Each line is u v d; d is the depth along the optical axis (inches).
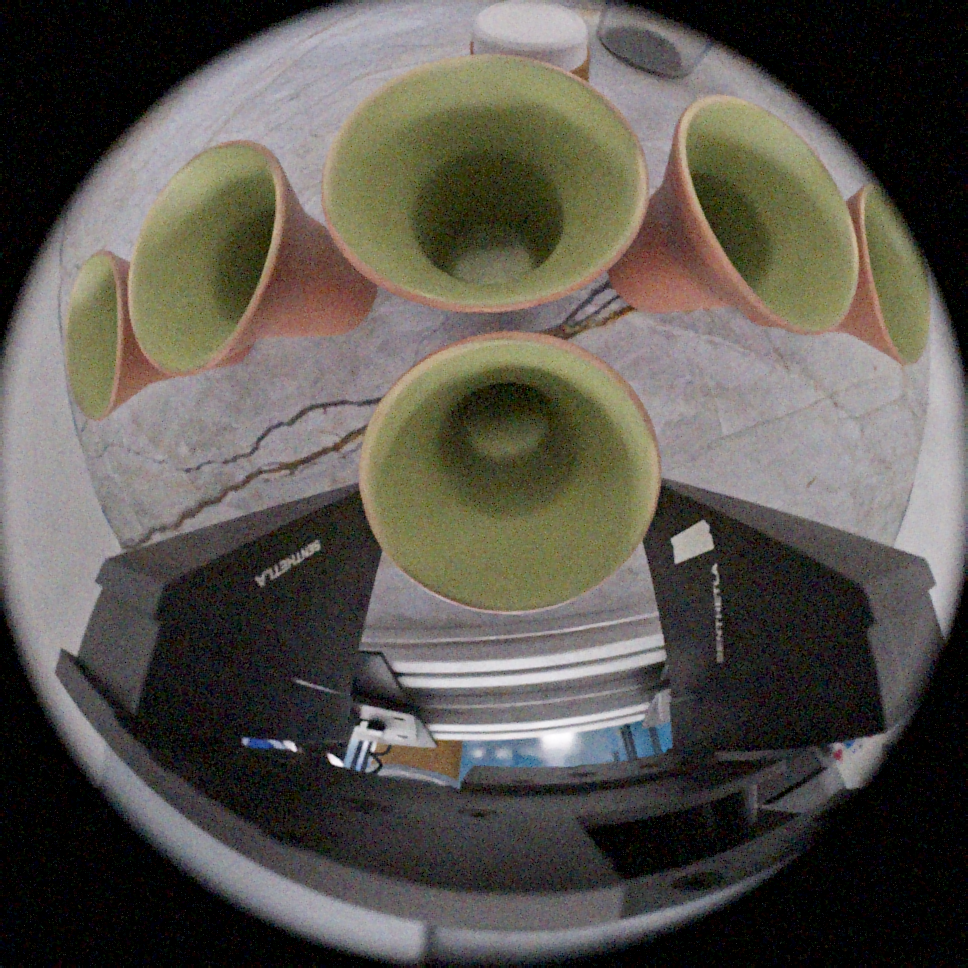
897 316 2.44
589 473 4.66
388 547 3.85
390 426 3.53
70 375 3.16
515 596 4.23
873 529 8.52
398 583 10.20
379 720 10.30
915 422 6.27
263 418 8.38
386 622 10.97
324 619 2.67
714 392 7.38
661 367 7.30
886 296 2.57
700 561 2.47
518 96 2.18
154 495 9.88
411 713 9.99
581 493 4.78
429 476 4.87
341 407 8.17
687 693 2.28
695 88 3.64
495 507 5.72
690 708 2.18
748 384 7.17
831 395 6.83
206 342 3.81
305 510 2.68
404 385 3.13
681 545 2.84
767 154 1.98
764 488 8.25
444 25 3.35
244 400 8.20
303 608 2.37
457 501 5.29
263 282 2.74
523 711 11.30
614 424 3.66
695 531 2.58
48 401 6.89
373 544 3.92
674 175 2.22
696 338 6.91
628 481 3.79
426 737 11.31
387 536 3.87
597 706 10.74
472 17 3.15
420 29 3.41
